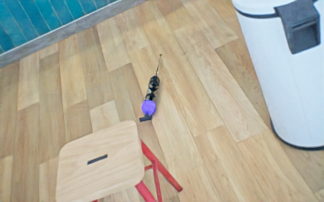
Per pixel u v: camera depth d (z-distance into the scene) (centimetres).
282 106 192.6
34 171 258.9
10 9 357.6
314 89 182.4
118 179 161.8
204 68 275.2
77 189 165.5
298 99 186.1
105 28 365.9
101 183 163.4
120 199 218.6
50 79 334.5
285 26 162.3
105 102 285.9
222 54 279.5
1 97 340.8
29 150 276.2
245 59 267.2
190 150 226.7
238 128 226.2
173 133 240.9
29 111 310.8
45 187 245.0
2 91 347.5
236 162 209.9
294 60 176.1
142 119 251.6
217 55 280.6
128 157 168.7
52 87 324.5
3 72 372.3
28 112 310.3
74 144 186.5
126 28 352.6
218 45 288.6
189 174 214.8
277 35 171.7
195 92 260.7
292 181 191.0
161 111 258.7
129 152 170.6
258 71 192.2
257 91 242.0
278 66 180.1
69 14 367.8
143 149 189.1
